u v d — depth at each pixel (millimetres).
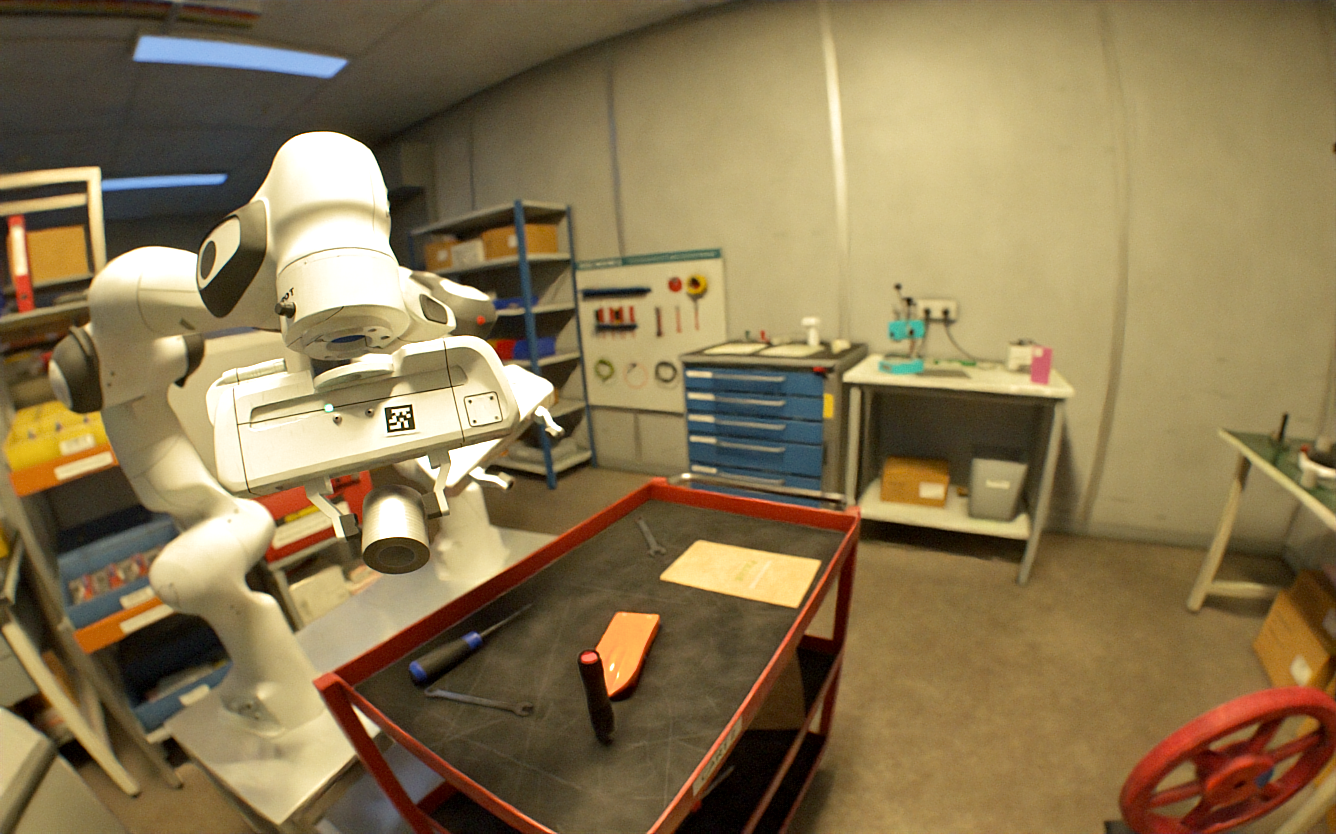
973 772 1075
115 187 2793
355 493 1702
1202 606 1465
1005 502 1967
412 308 333
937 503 2196
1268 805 535
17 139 1483
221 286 292
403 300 326
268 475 266
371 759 541
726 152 2508
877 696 1417
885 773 1131
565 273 3247
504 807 368
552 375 3609
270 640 637
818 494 1008
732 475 2347
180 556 509
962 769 1093
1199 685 1116
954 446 2409
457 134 3391
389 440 302
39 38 907
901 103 2006
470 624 694
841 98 2130
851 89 2091
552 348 3241
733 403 2272
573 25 2347
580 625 692
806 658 1001
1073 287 1905
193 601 507
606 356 3256
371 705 478
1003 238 2000
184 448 560
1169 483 1881
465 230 3448
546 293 3411
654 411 3263
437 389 324
